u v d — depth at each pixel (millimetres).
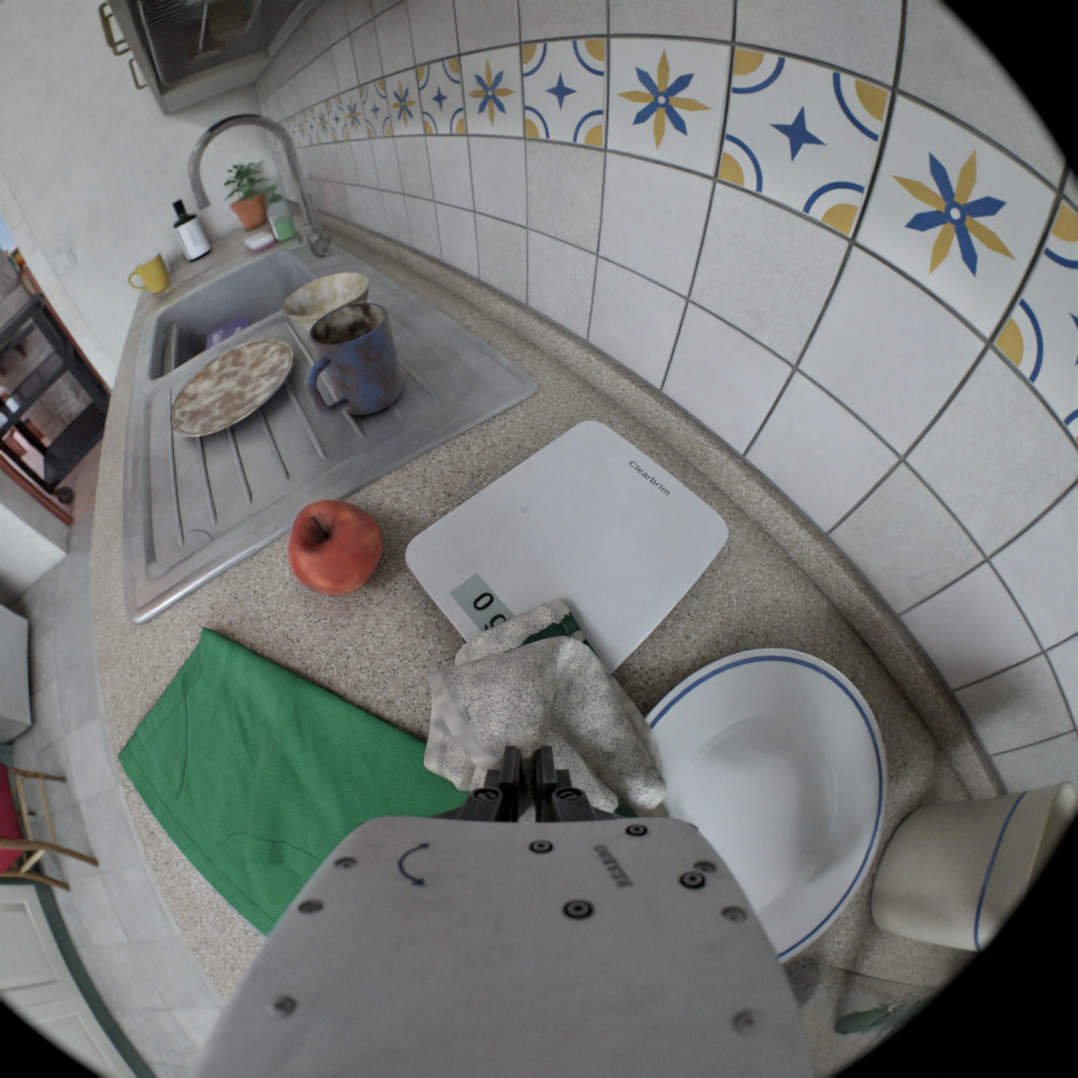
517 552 287
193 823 189
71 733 925
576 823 84
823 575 244
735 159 155
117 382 568
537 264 384
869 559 205
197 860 171
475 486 347
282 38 433
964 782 102
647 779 169
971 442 106
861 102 66
